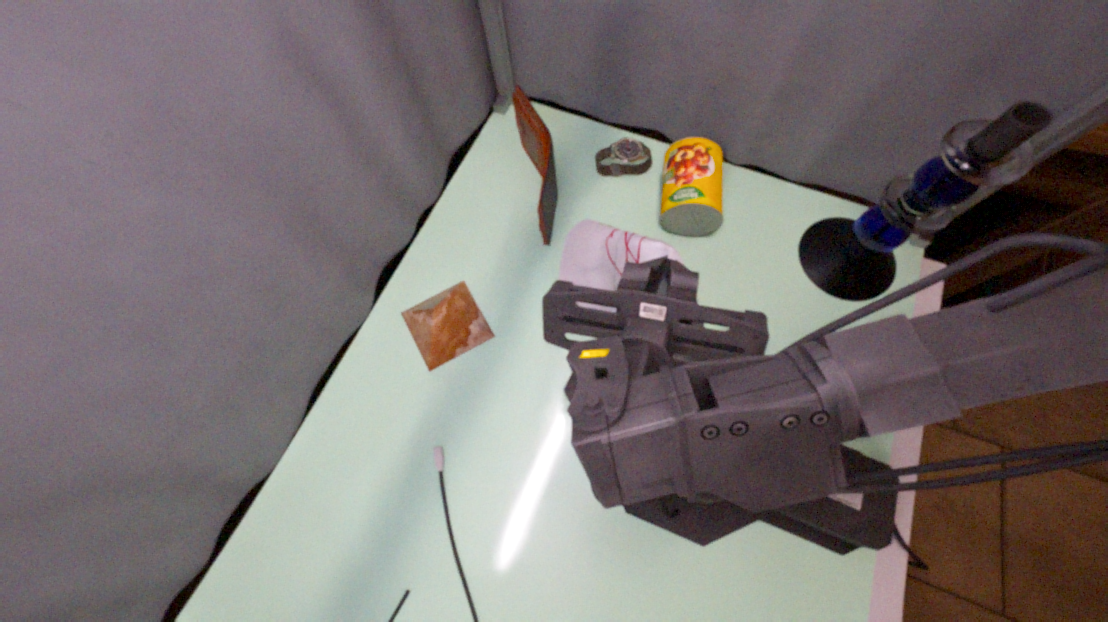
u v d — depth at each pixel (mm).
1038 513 1280
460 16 531
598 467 206
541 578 463
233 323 394
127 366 324
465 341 541
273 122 363
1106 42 391
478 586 461
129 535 388
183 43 291
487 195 628
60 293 279
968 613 1198
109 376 314
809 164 598
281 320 444
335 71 400
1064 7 383
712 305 568
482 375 538
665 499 480
